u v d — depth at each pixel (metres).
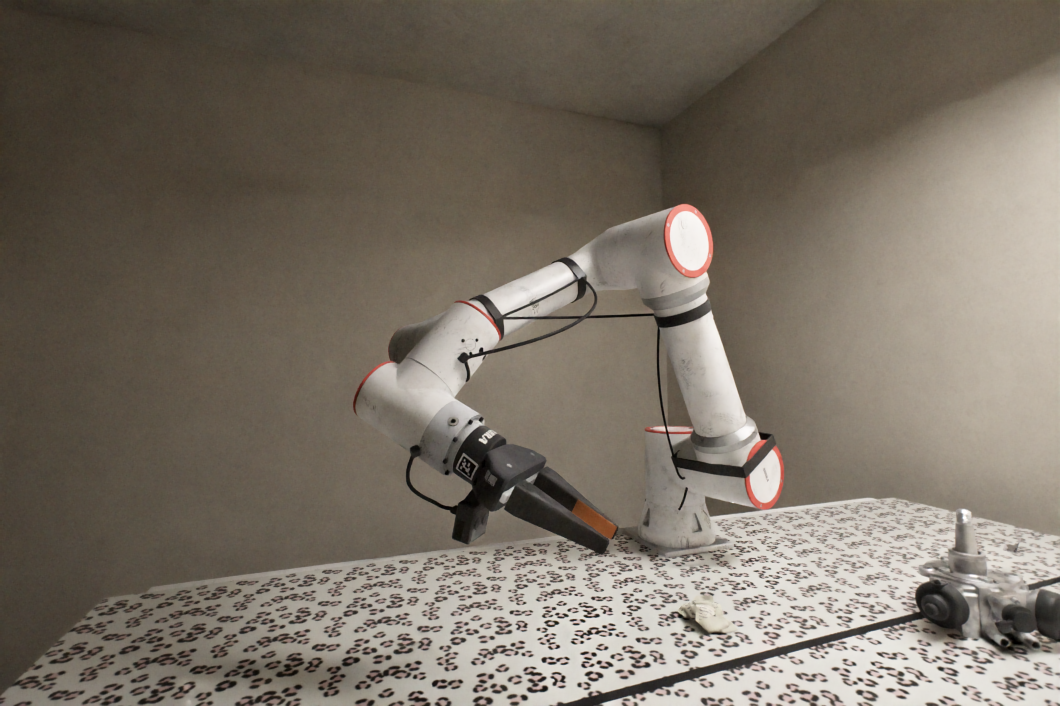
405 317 2.248
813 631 0.674
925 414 1.484
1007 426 1.302
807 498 1.854
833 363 1.767
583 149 2.618
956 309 1.414
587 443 2.503
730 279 2.255
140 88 1.967
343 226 2.186
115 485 1.851
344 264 2.176
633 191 2.703
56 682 0.574
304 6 1.847
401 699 0.537
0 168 1.805
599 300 2.584
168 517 1.898
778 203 2.009
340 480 2.108
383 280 2.227
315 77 2.191
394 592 0.796
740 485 0.861
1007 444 1.302
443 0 1.819
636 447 2.595
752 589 0.802
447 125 2.378
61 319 1.832
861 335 1.672
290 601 0.767
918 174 1.515
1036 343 1.251
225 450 1.975
